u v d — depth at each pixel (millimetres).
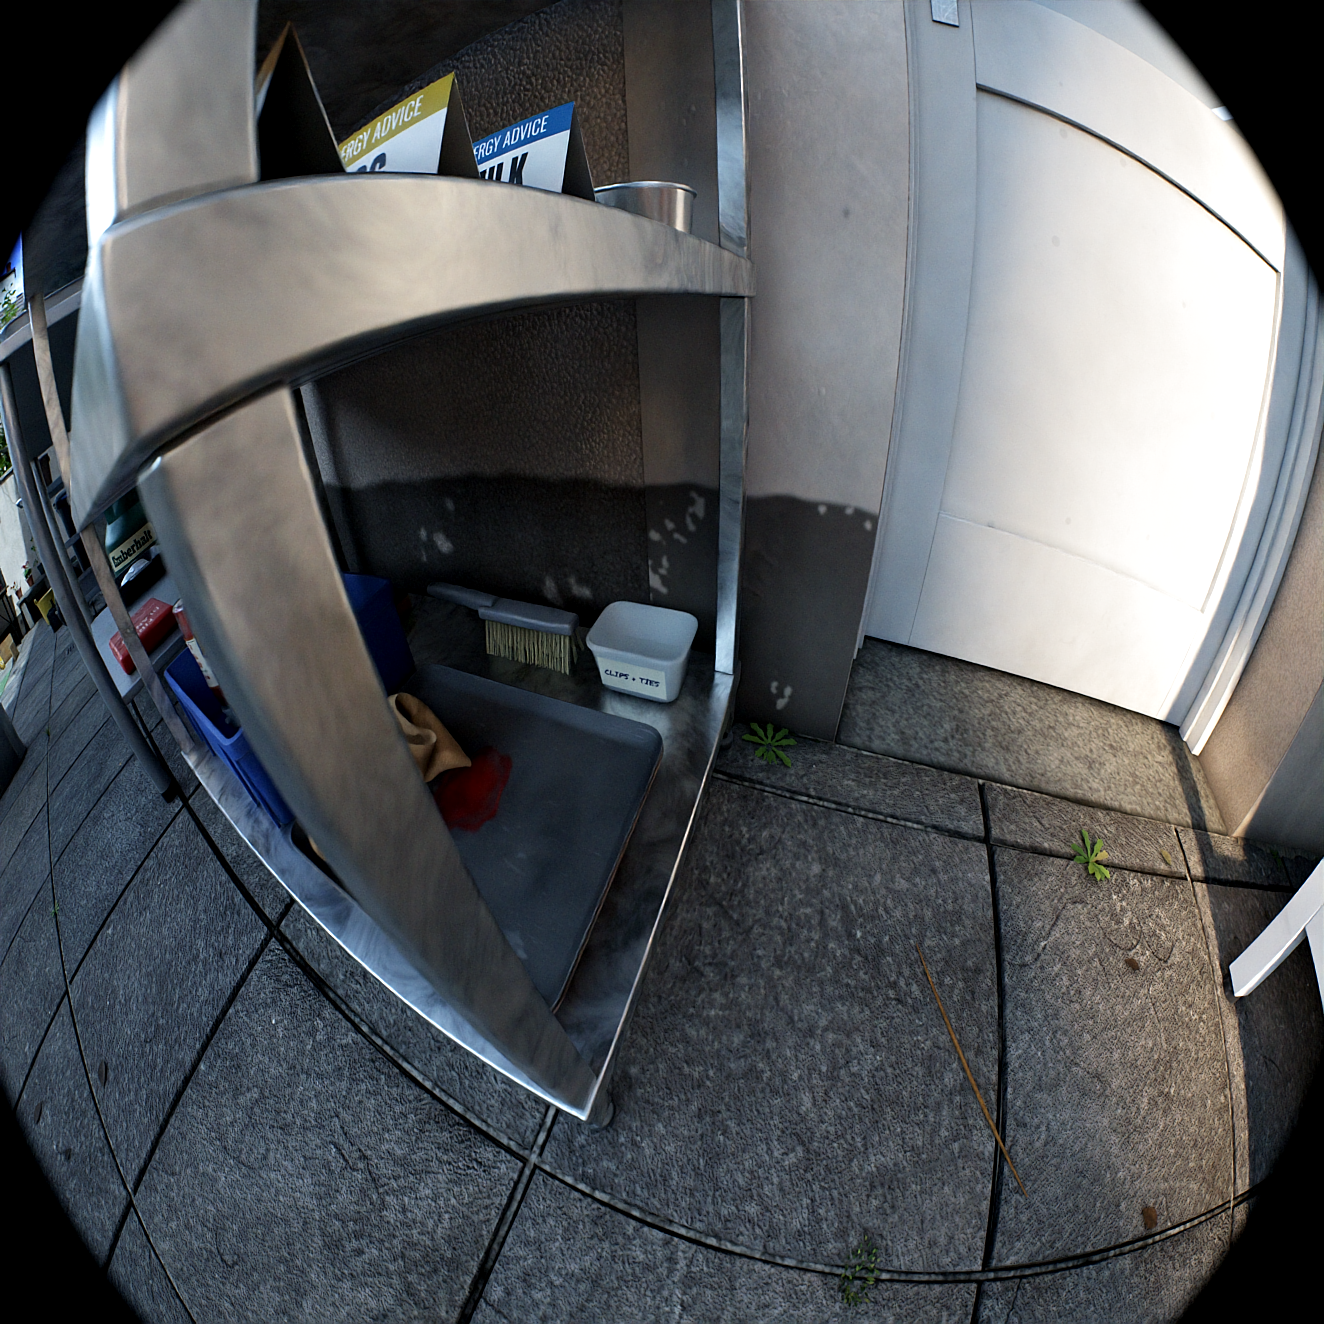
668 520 588
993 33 219
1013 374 511
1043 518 596
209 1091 292
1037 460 557
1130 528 515
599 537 643
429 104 87
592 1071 297
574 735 527
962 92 305
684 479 550
